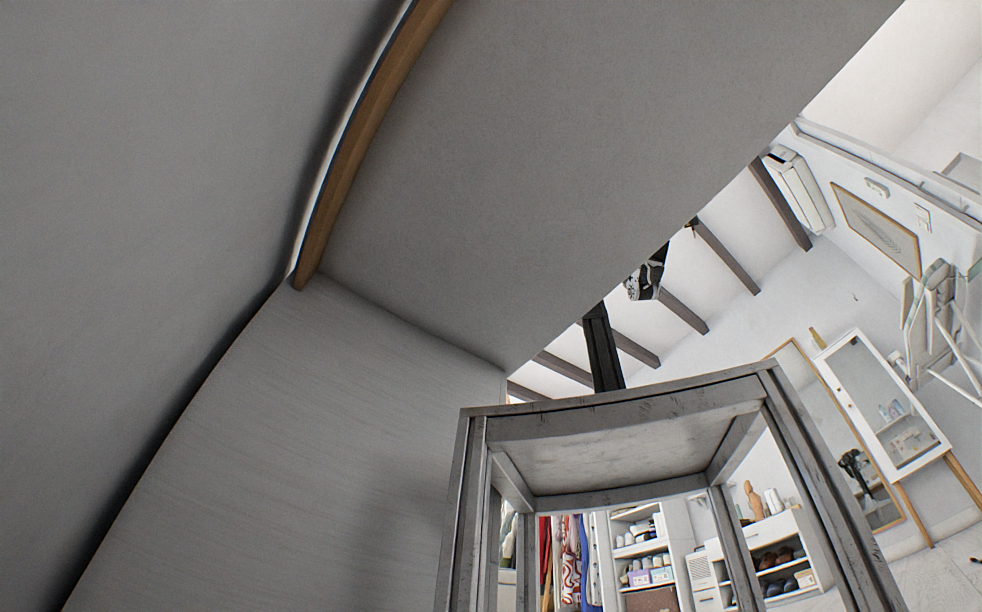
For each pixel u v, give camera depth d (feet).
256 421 1.178
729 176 1.607
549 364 11.606
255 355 1.362
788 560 4.536
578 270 1.973
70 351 0.389
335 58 1.011
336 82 1.150
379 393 1.723
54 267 0.309
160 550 0.610
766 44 1.194
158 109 0.421
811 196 6.390
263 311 1.533
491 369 2.437
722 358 9.814
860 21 1.043
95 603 0.376
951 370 4.161
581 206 1.729
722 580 5.233
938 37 4.867
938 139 5.826
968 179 5.451
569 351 11.926
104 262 0.436
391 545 1.198
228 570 0.726
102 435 0.544
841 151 4.322
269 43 0.633
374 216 1.744
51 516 0.348
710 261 9.620
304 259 1.633
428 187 1.655
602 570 6.944
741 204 8.453
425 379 1.999
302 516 1.050
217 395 1.116
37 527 0.302
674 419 1.185
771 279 9.597
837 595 2.863
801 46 1.173
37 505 0.308
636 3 1.146
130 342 0.609
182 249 0.732
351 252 1.882
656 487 1.918
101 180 0.358
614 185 1.657
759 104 1.369
